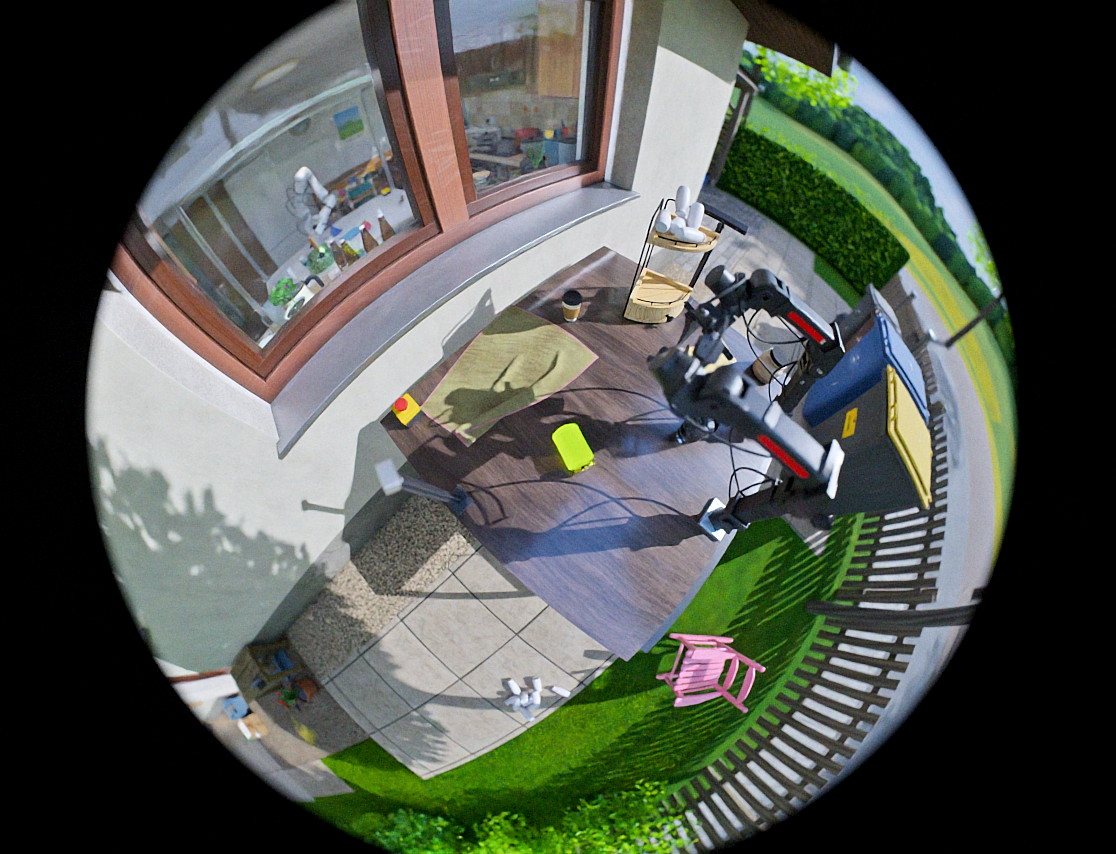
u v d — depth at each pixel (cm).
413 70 25.5
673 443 77.0
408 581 132.8
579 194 103.2
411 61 22.6
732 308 47.9
